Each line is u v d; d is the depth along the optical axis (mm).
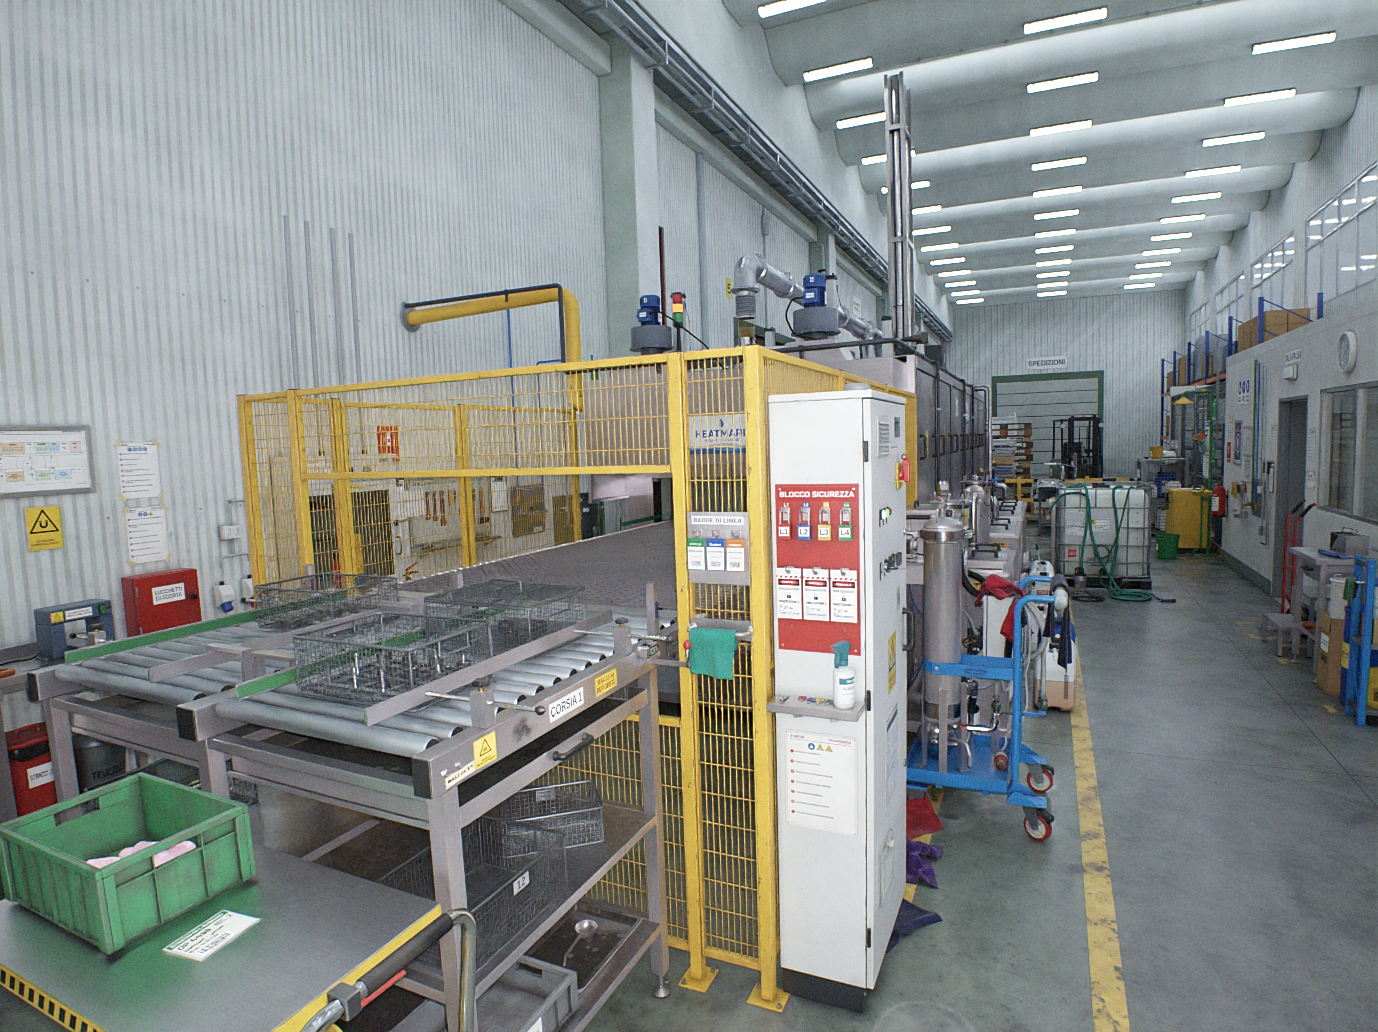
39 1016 2328
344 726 1652
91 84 3689
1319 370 6386
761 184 12294
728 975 2517
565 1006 1972
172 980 1250
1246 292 20312
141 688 1980
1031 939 2625
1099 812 3497
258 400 3243
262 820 2369
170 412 4123
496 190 6611
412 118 5704
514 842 2040
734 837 3430
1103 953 2525
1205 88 12032
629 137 8001
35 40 3449
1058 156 14942
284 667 2168
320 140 4967
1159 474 12375
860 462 2140
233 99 4400
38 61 3467
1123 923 2679
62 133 3581
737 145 10328
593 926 2359
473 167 6328
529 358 7071
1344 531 5828
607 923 2393
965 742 3400
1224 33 10274
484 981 1623
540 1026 1871
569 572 3654
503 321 6733
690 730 2402
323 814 2406
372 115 5352
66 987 1225
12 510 3440
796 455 2217
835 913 2308
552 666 2058
